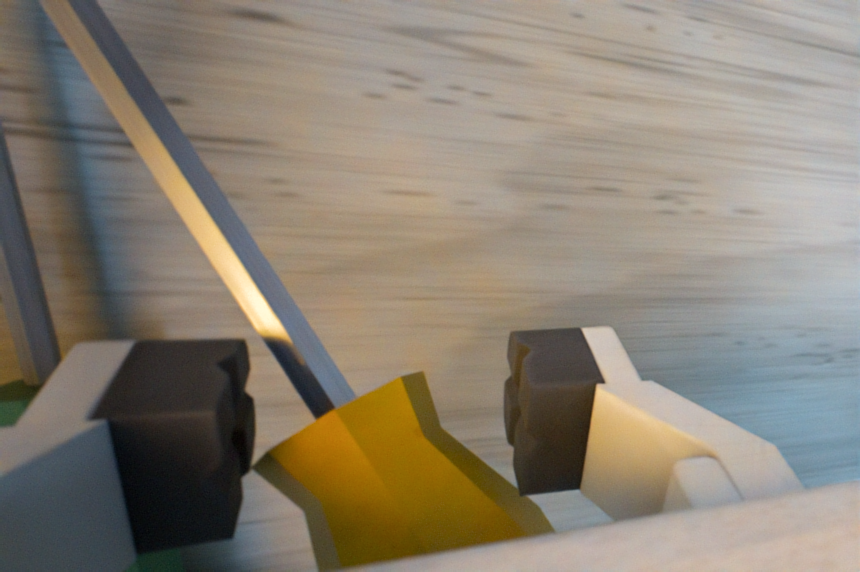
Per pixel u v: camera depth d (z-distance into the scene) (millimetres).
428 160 169
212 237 81
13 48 131
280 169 154
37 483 56
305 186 157
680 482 68
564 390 82
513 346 91
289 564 169
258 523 164
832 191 230
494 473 90
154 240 146
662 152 198
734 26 202
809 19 214
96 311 143
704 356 216
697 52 198
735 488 69
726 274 215
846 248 236
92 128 138
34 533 56
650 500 82
